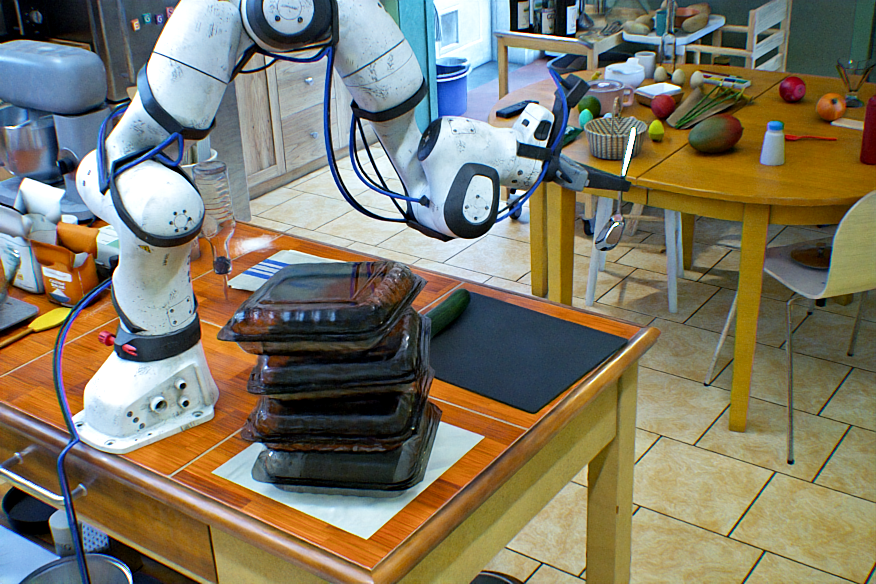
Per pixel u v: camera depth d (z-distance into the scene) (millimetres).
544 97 3671
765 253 3186
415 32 5568
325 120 1571
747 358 3074
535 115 1701
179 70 1523
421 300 2004
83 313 2025
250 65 4825
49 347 1913
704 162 3040
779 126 2955
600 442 1859
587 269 4216
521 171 1698
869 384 3382
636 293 4014
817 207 2858
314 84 5173
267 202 5019
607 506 1980
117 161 1538
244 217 4671
